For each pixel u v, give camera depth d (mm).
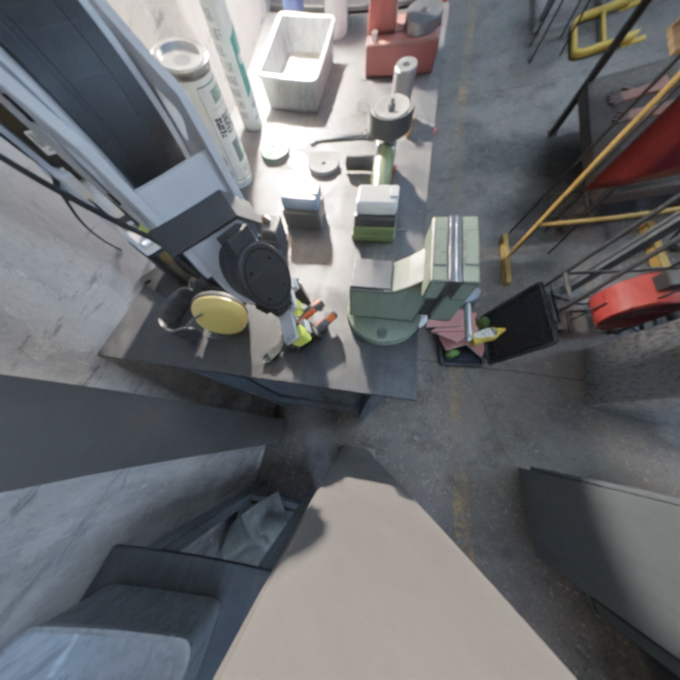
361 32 685
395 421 1088
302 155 534
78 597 416
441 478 982
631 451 995
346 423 1098
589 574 720
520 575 858
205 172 136
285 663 66
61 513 362
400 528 165
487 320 1148
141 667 376
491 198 1642
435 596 101
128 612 360
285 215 429
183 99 119
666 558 594
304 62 651
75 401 287
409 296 268
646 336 983
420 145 518
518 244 1315
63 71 110
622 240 1409
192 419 468
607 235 1432
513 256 1437
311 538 129
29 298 301
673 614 590
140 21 419
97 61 114
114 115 119
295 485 1004
